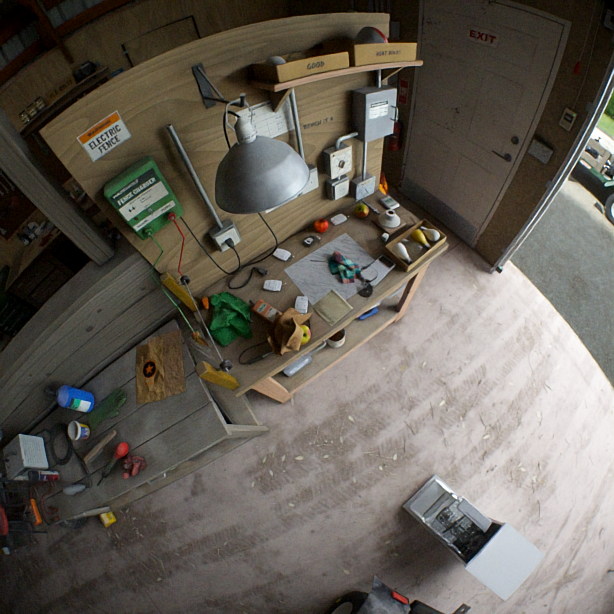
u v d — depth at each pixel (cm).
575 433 119.9
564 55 46.5
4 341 213.1
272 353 97.8
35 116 107.8
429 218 234.8
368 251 114.0
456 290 195.4
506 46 71.2
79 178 48.8
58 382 93.1
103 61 123.3
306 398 173.6
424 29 103.3
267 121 71.1
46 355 78.9
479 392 155.9
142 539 128.1
